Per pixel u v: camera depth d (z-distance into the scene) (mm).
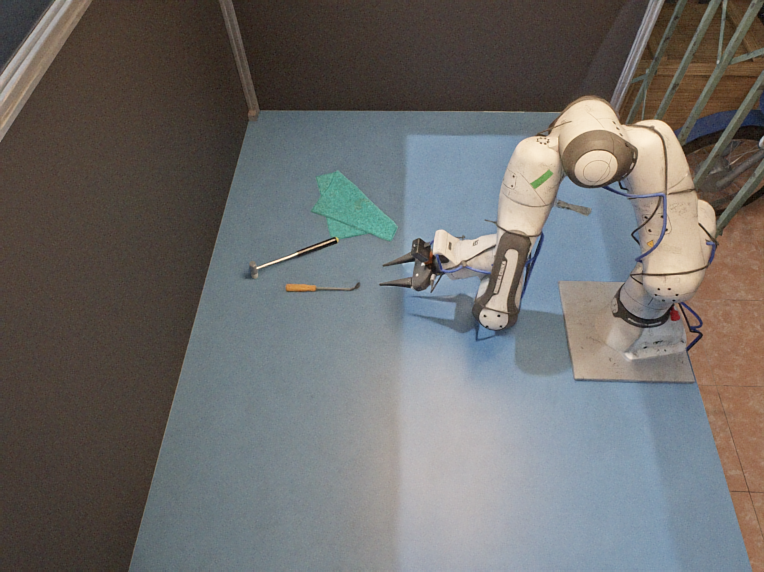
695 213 986
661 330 1260
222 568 1099
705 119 2077
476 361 1342
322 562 1100
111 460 1031
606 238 1545
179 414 1290
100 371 988
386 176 1713
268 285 1492
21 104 724
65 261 877
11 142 747
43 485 831
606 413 1256
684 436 1218
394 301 1449
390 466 1205
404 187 1683
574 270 1486
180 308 1343
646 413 1252
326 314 1433
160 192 1217
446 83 1787
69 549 900
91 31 931
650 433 1225
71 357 899
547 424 1246
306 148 1799
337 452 1226
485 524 1130
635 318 1226
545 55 1683
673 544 1095
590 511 1137
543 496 1157
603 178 899
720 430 1948
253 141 1828
